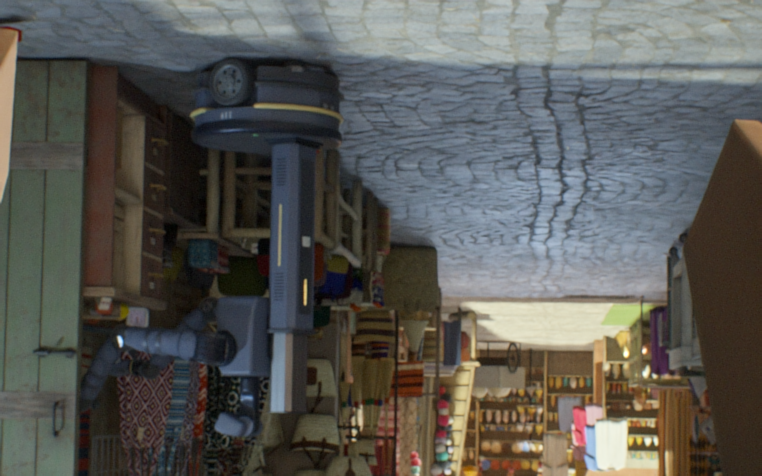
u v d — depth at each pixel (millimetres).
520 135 7828
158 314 9107
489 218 11212
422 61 6193
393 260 13114
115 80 6348
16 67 6207
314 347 12982
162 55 6158
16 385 6100
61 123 6174
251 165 8348
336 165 8322
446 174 9144
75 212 6141
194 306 10352
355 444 13284
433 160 8642
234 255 8759
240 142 6326
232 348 6146
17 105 6193
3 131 101
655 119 7329
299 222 6200
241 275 8778
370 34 5768
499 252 13598
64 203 6147
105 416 8336
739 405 104
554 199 10152
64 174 6156
